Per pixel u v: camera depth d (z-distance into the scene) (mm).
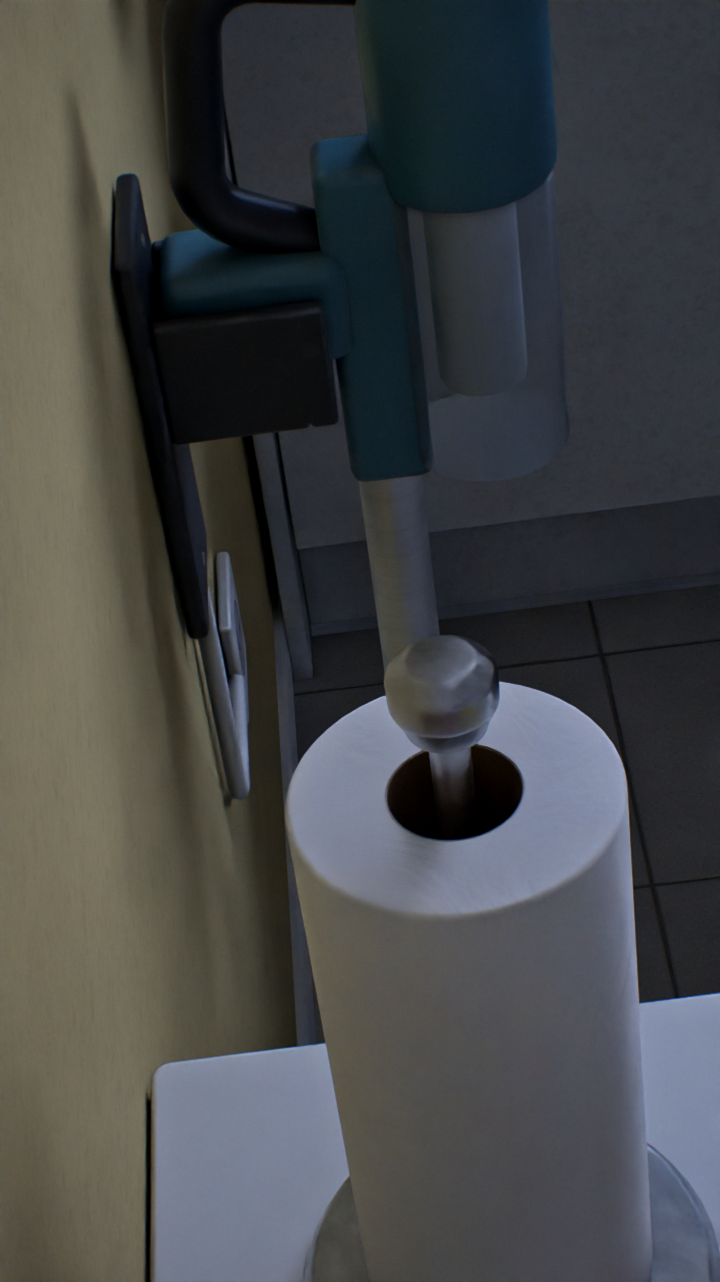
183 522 1273
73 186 1071
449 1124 713
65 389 956
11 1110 653
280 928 1793
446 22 1104
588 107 1893
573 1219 750
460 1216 741
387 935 665
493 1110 707
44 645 817
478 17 1105
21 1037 682
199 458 1590
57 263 980
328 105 1876
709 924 1958
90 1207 764
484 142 1145
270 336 1206
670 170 1934
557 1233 751
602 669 2214
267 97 1869
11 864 701
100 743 927
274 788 1929
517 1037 688
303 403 1233
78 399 993
